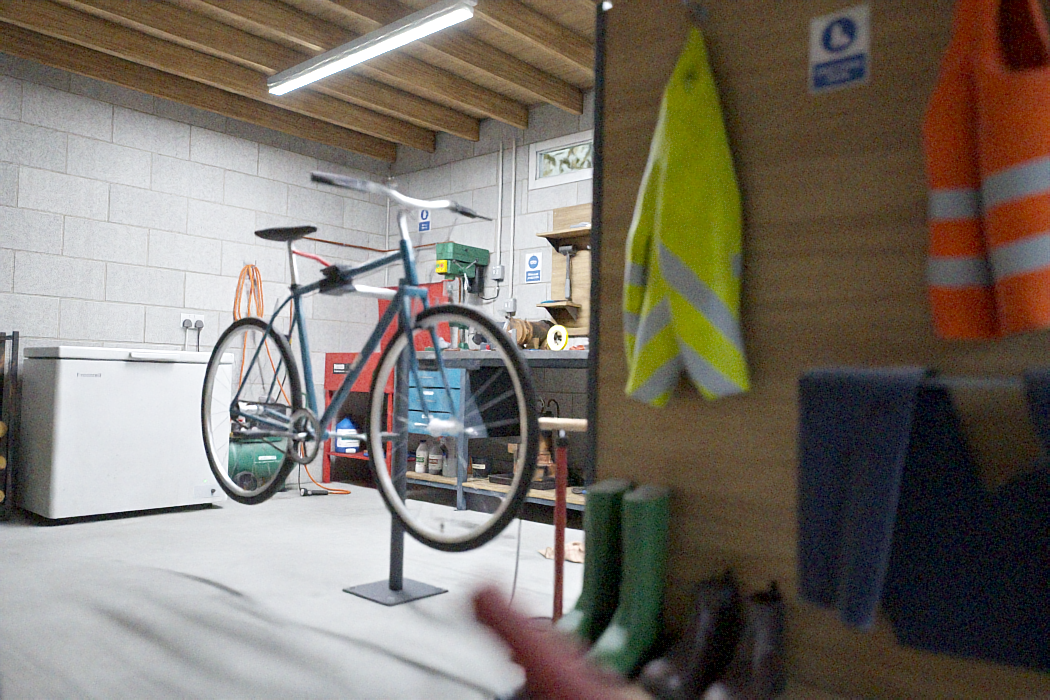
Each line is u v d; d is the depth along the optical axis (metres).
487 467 4.677
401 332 2.287
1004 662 1.317
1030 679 1.369
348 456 5.234
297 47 4.207
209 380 3.051
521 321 4.347
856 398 1.440
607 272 2.009
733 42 1.803
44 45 4.124
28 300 4.127
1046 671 1.267
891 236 1.555
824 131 1.653
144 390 3.976
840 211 1.624
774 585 1.627
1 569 2.881
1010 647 1.311
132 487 3.930
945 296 1.388
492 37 4.022
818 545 1.477
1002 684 1.396
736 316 1.698
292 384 2.654
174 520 3.914
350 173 5.662
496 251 5.146
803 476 1.509
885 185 1.567
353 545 3.443
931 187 1.386
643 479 1.910
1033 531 1.290
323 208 5.490
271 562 3.094
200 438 4.193
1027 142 1.273
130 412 3.925
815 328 1.647
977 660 1.352
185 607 2.475
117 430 3.878
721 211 1.709
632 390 1.810
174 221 4.705
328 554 3.258
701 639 1.624
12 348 3.834
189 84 4.704
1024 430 1.391
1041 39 1.372
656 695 1.545
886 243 1.561
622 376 1.964
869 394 1.419
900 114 1.554
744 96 1.779
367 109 5.146
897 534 1.459
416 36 3.508
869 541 1.398
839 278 1.619
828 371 1.502
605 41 2.047
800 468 1.517
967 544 1.370
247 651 2.098
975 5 1.393
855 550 1.414
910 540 1.441
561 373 4.739
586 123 4.697
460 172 5.409
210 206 4.874
